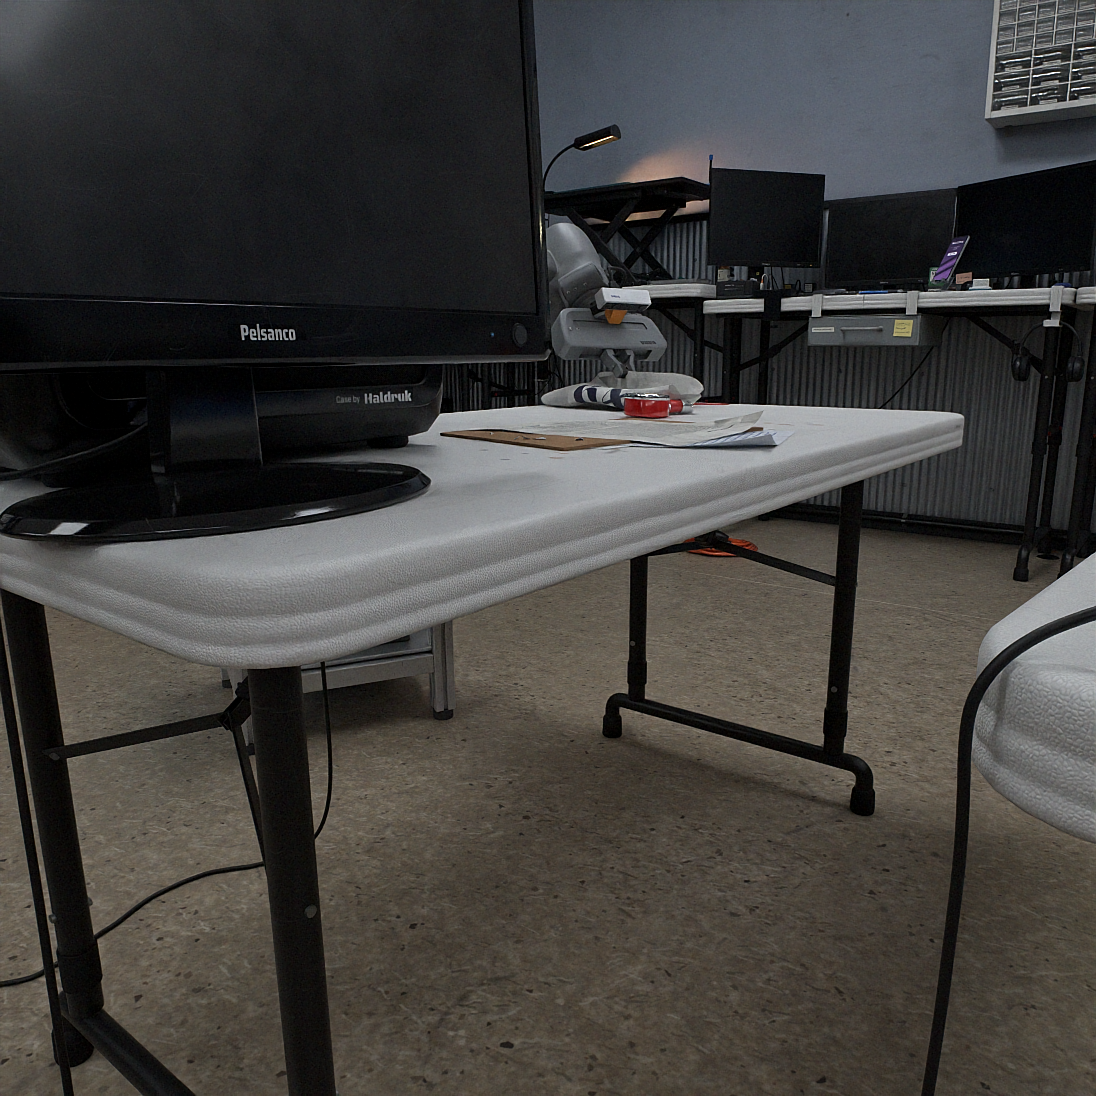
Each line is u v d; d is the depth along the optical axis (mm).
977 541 3314
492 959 1052
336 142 520
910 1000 977
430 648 1715
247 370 557
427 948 1072
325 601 388
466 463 723
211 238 464
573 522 524
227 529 445
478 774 1516
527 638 2231
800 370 3628
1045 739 251
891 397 3382
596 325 1425
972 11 3033
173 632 396
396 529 457
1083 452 2633
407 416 816
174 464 528
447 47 582
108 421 587
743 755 1579
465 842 1305
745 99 3570
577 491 576
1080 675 247
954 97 3119
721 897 1168
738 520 702
